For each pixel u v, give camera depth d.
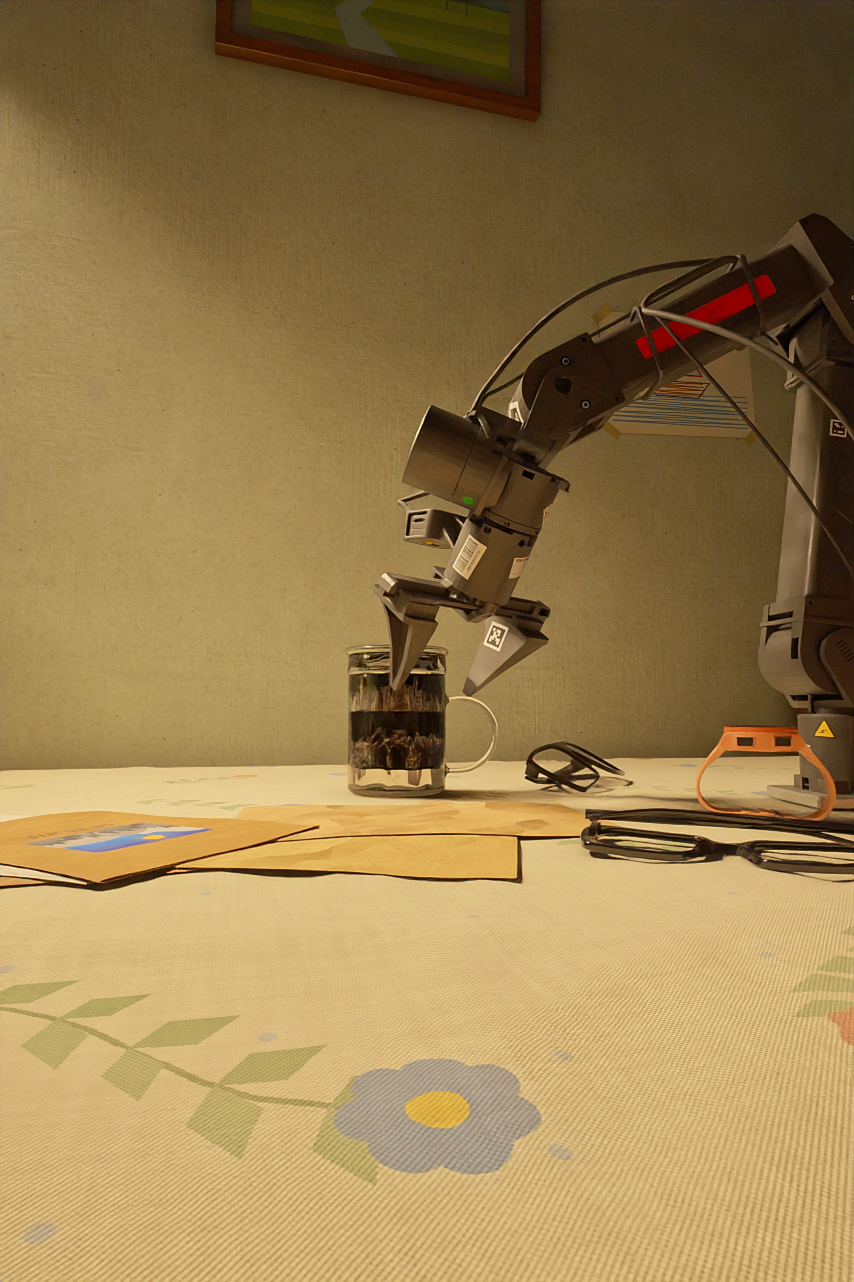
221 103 1.153
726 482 1.318
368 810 0.528
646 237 1.320
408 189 1.217
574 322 1.271
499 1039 0.180
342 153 1.195
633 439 1.279
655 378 0.581
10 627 1.019
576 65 1.315
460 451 0.555
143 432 1.083
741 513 1.320
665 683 1.255
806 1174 0.131
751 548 1.319
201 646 1.077
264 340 1.138
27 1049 0.177
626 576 1.254
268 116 1.170
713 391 1.325
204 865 0.345
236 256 1.139
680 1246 0.114
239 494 1.109
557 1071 0.167
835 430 0.584
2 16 1.085
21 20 1.091
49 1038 0.182
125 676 1.049
